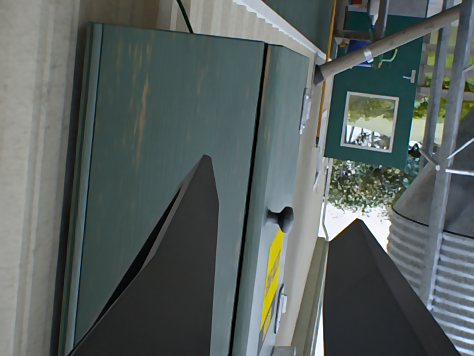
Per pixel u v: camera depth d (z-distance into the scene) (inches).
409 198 227.59
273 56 35.09
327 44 304.30
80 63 38.17
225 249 36.22
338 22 336.81
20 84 30.75
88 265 37.10
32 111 31.22
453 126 204.55
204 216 5.35
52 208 36.98
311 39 206.88
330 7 293.65
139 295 4.33
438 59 253.95
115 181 36.50
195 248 4.98
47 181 35.91
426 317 5.80
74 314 37.46
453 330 207.46
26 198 31.76
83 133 36.44
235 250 36.16
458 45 203.67
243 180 35.77
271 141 35.54
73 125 38.33
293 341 345.63
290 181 51.38
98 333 3.93
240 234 36.07
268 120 35.42
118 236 36.77
